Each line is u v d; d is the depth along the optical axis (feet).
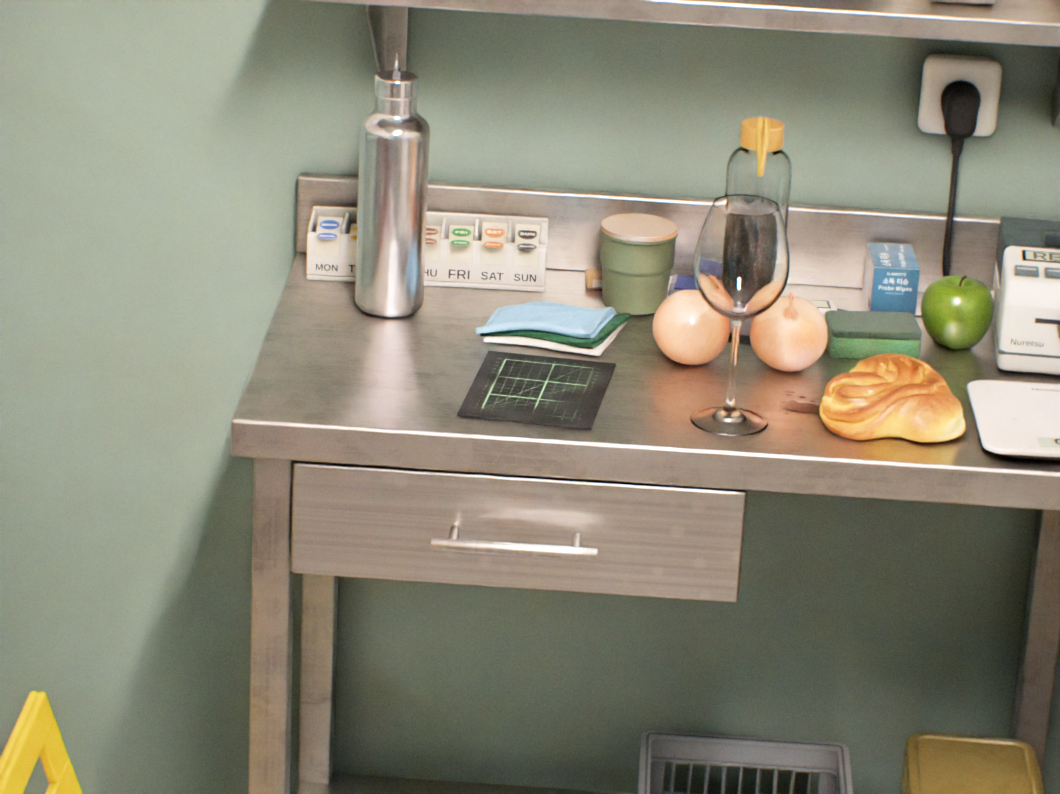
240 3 10.741
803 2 9.909
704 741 11.412
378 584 11.572
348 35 10.767
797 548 11.432
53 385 11.327
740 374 10.074
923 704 11.653
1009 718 11.658
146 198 11.032
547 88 10.805
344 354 10.059
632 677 11.669
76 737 11.884
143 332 11.229
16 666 11.778
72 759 11.921
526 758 11.824
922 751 10.998
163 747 11.882
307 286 10.670
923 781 10.785
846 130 10.811
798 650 11.592
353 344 10.151
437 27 10.740
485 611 11.593
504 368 9.983
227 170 10.977
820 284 10.951
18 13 10.794
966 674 11.596
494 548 9.460
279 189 10.995
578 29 10.718
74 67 10.859
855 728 11.706
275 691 9.902
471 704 11.746
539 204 10.887
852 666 11.607
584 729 11.764
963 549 11.401
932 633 11.538
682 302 10.026
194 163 10.973
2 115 10.939
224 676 11.752
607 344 10.253
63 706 11.835
